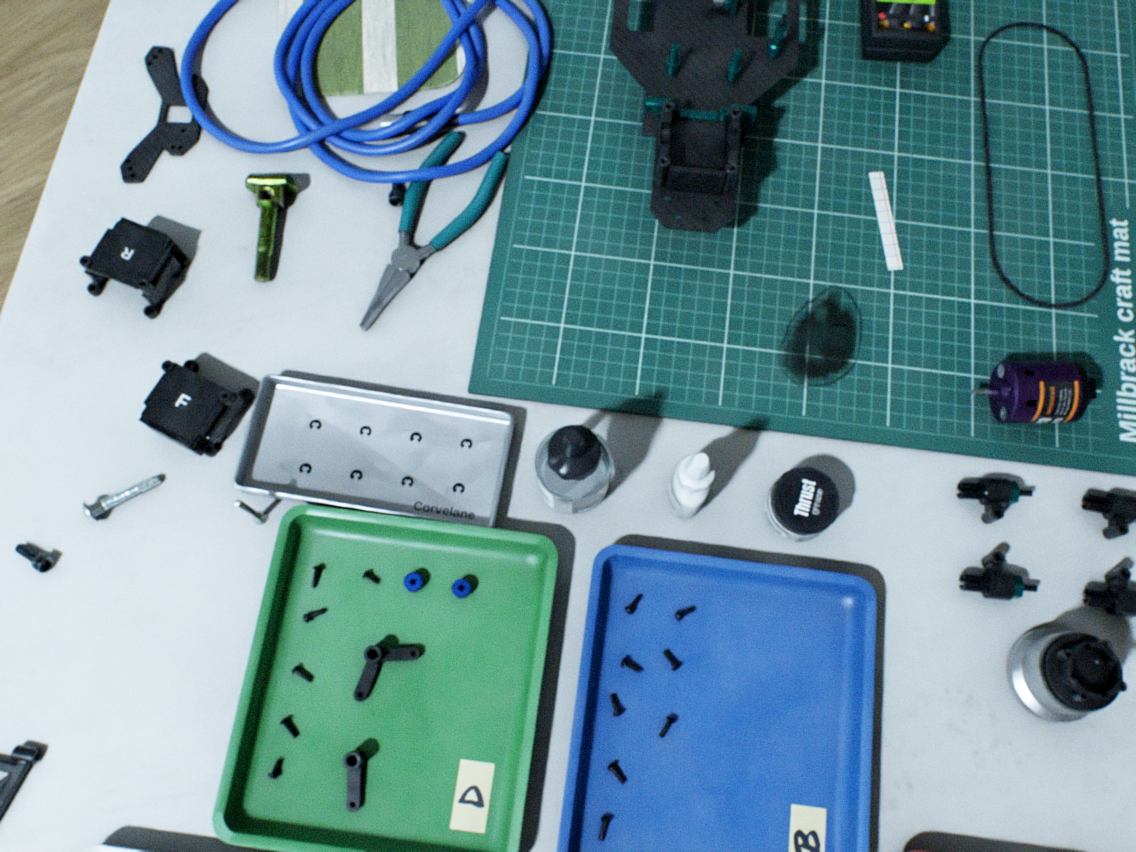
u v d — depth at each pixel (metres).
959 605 0.526
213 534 0.535
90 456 0.548
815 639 0.516
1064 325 0.577
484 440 0.550
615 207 0.599
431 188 0.605
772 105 0.624
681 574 0.524
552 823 0.490
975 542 0.537
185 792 0.492
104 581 0.526
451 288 0.583
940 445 0.552
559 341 0.570
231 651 0.515
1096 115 0.624
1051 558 0.535
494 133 0.618
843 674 0.510
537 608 0.515
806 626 0.518
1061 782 0.498
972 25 0.645
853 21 0.645
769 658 0.513
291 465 0.544
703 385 0.562
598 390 0.560
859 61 0.635
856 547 0.536
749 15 0.642
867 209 0.600
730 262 0.587
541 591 0.515
